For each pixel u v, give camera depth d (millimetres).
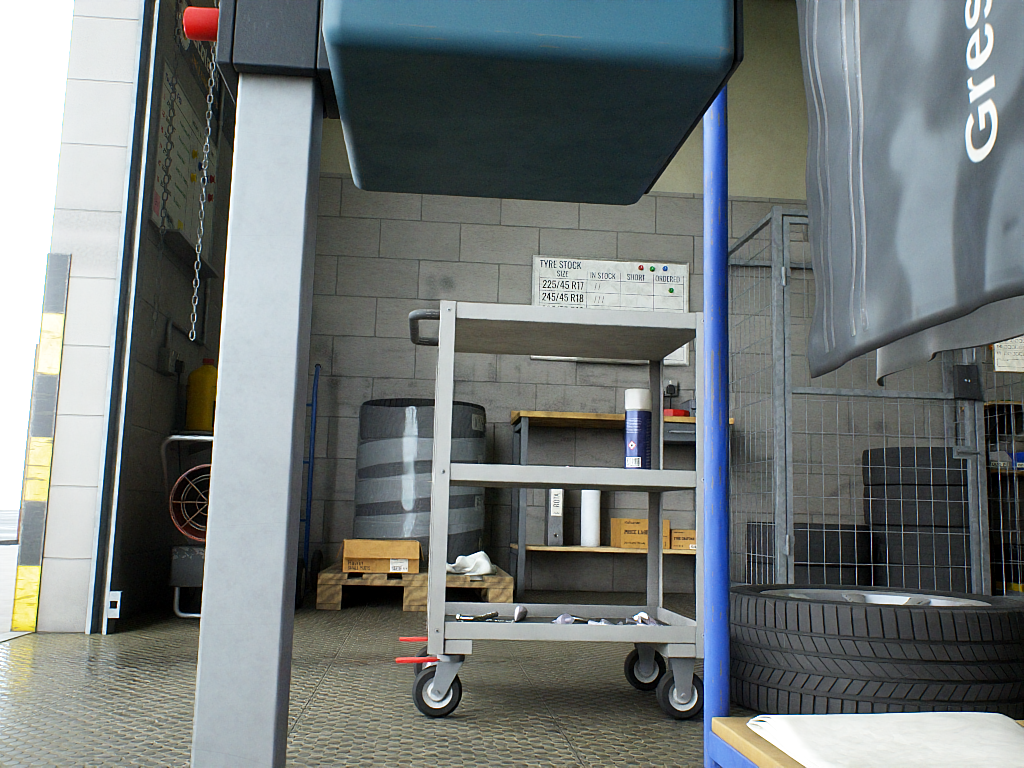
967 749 764
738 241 5111
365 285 5325
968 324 769
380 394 5250
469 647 1877
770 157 5647
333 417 5210
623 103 593
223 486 587
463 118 622
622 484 1947
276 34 614
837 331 862
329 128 5430
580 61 542
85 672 2290
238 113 620
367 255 5350
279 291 607
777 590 2360
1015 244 607
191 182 3981
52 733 1678
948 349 787
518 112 610
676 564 5268
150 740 1648
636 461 2239
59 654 2550
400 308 5325
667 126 625
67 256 3117
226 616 577
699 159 5605
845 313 839
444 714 1890
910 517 4805
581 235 5477
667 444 5356
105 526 3063
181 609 3736
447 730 1786
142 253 3180
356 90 585
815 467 5414
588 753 1642
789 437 4437
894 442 5476
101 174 3168
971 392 4505
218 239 4588
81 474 3032
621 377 5385
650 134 639
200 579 3414
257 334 602
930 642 1855
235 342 600
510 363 5339
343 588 3975
